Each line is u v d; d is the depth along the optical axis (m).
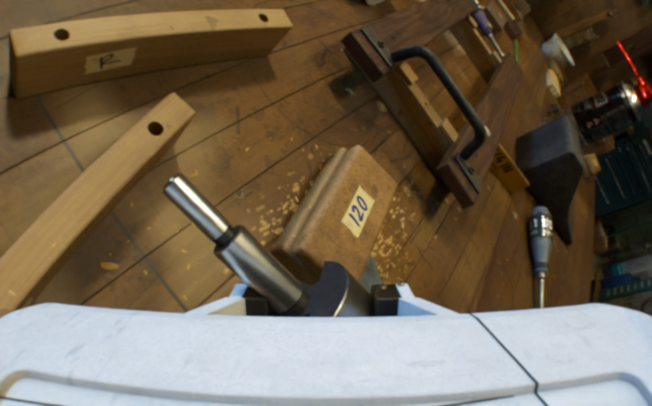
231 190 0.264
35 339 0.087
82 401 0.070
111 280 0.198
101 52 0.202
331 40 0.397
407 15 0.419
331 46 0.393
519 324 0.098
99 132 0.219
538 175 0.562
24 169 0.185
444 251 0.391
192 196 0.129
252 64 0.316
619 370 0.072
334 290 0.145
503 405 0.070
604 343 0.084
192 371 0.080
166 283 0.216
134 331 0.096
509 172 0.520
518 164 0.588
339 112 0.362
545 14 1.223
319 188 0.287
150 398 0.074
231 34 0.263
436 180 0.426
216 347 0.091
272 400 0.073
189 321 0.103
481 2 0.857
